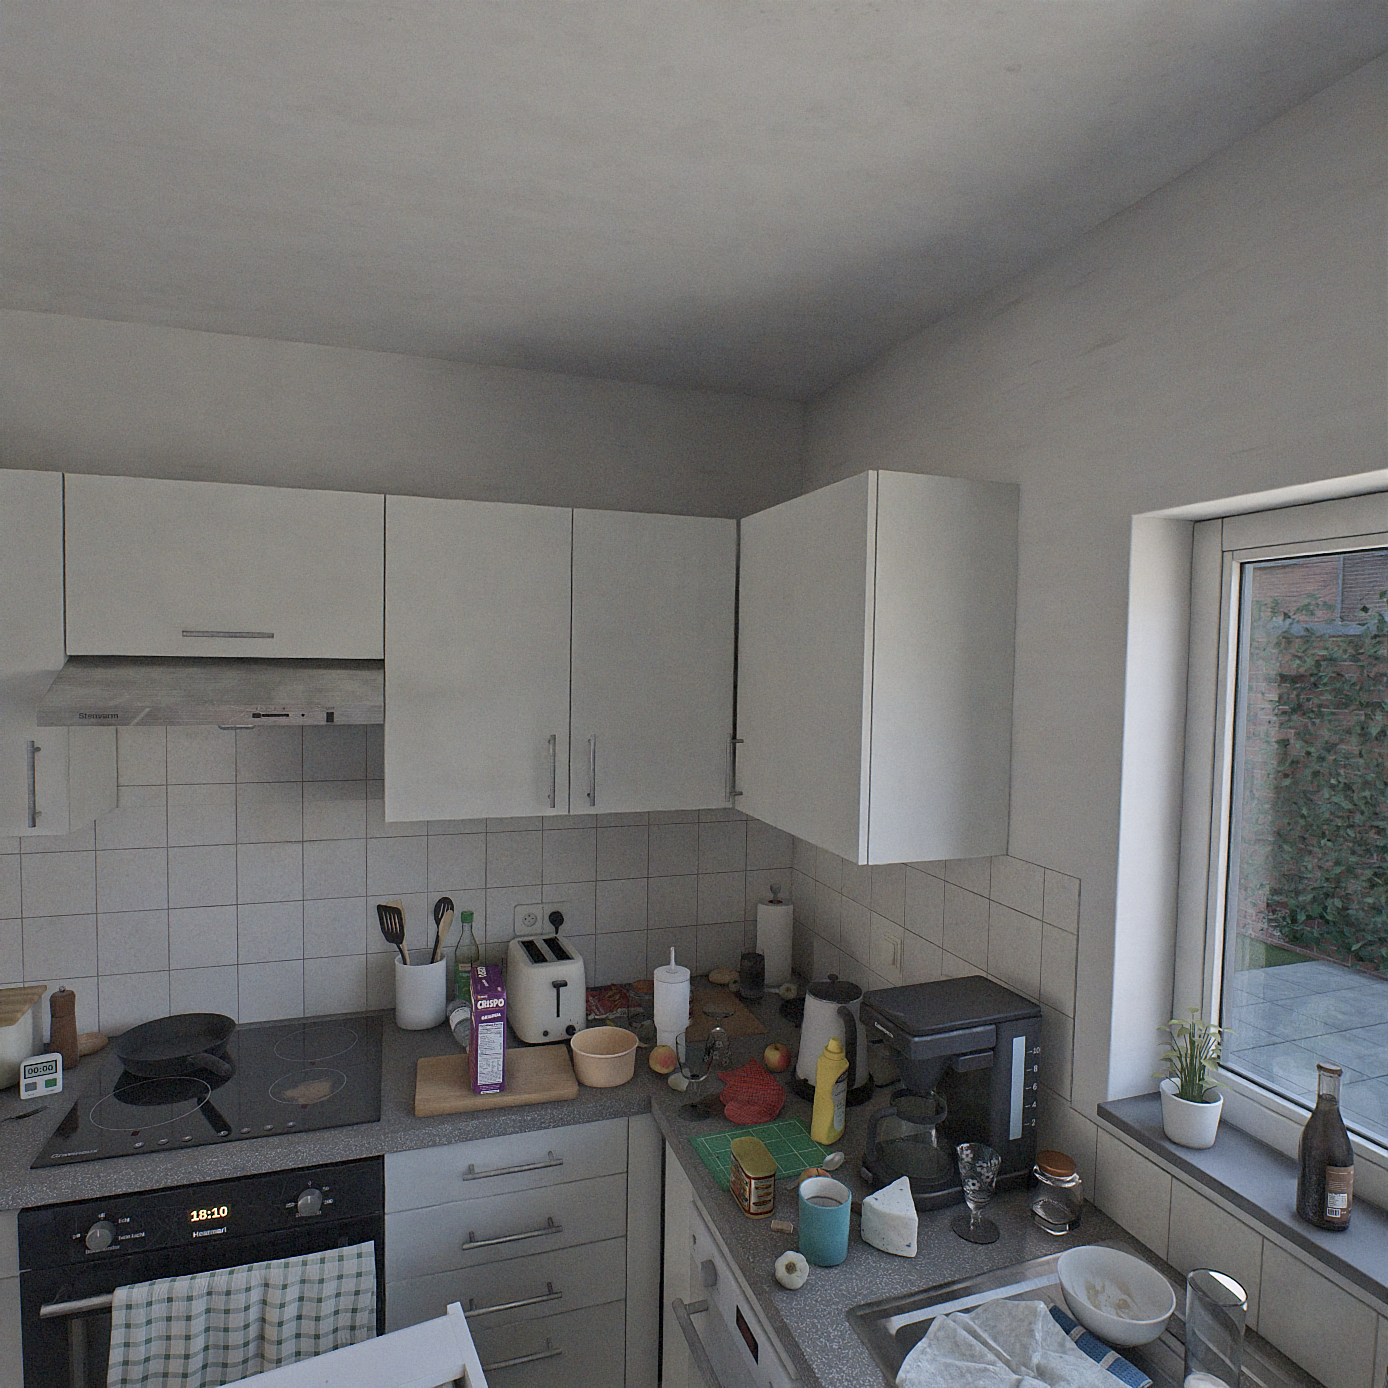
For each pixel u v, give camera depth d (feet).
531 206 4.731
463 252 5.290
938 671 5.285
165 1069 5.986
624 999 7.612
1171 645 4.722
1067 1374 3.476
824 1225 4.258
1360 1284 3.383
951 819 5.366
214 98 3.818
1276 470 3.825
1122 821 4.662
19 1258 4.777
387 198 4.665
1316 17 3.207
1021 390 5.407
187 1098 5.732
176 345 6.597
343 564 6.048
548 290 5.830
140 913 6.680
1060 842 5.083
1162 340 4.402
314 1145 5.264
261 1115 5.546
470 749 6.388
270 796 6.943
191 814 6.764
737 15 3.282
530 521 6.451
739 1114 5.679
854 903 7.327
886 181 4.419
